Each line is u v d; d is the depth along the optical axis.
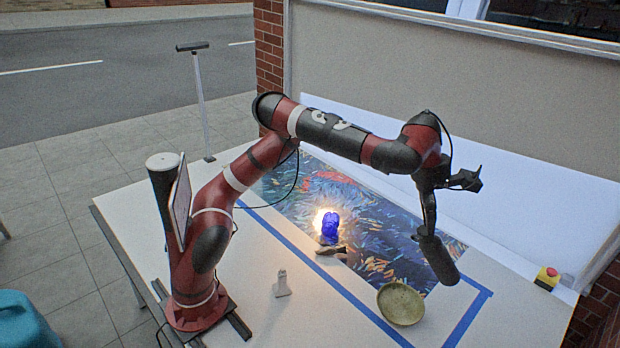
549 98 1.197
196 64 1.686
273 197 1.739
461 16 1.447
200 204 1.032
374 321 1.178
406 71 1.572
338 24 1.762
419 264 1.411
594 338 1.352
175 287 1.010
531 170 1.328
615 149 1.114
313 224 1.582
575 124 1.169
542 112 1.229
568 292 1.334
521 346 1.132
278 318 1.166
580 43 1.051
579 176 1.217
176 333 1.103
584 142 1.169
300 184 1.851
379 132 1.824
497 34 1.209
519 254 1.492
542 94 1.208
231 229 1.021
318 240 1.495
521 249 1.477
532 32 1.131
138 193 1.703
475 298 1.284
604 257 1.217
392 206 1.733
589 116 1.132
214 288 1.113
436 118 0.808
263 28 2.476
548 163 1.275
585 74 1.100
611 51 1.012
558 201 1.298
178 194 0.836
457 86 1.422
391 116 1.728
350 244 1.486
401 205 1.747
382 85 1.699
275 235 1.507
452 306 1.248
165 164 0.799
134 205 1.624
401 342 1.119
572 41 1.063
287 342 1.096
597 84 1.087
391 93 1.677
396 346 1.106
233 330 1.120
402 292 1.248
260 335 1.111
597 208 1.212
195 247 0.942
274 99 0.862
